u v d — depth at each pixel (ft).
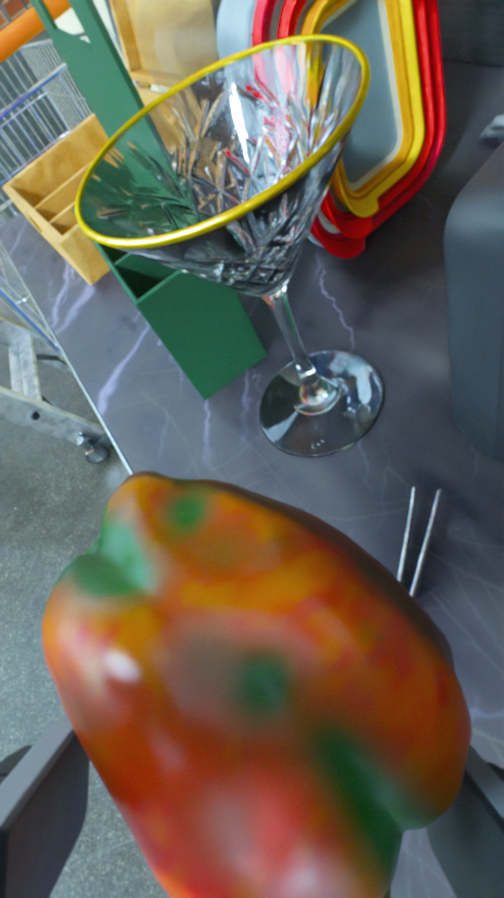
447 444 0.873
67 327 1.566
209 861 0.252
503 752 0.632
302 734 0.257
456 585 0.752
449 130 1.324
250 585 0.281
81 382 1.397
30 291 1.794
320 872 0.241
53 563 5.001
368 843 0.248
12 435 6.380
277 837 0.245
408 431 0.915
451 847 0.294
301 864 0.242
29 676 4.431
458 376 0.725
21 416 4.826
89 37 0.722
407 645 0.279
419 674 0.270
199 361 1.078
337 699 0.258
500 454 0.755
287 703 0.262
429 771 0.255
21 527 5.448
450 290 0.606
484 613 0.718
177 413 1.176
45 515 5.398
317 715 0.258
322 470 0.944
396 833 0.263
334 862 0.242
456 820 0.287
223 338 1.066
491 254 0.494
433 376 0.955
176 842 0.259
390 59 1.012
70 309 1.615
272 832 0.246
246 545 0.304
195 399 1.176
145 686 0.268
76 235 1.523
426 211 1.198
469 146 1.259
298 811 0.246
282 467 0.983
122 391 1.297
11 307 3.691
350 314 1.122
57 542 5.126
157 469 1.109
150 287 1.104
